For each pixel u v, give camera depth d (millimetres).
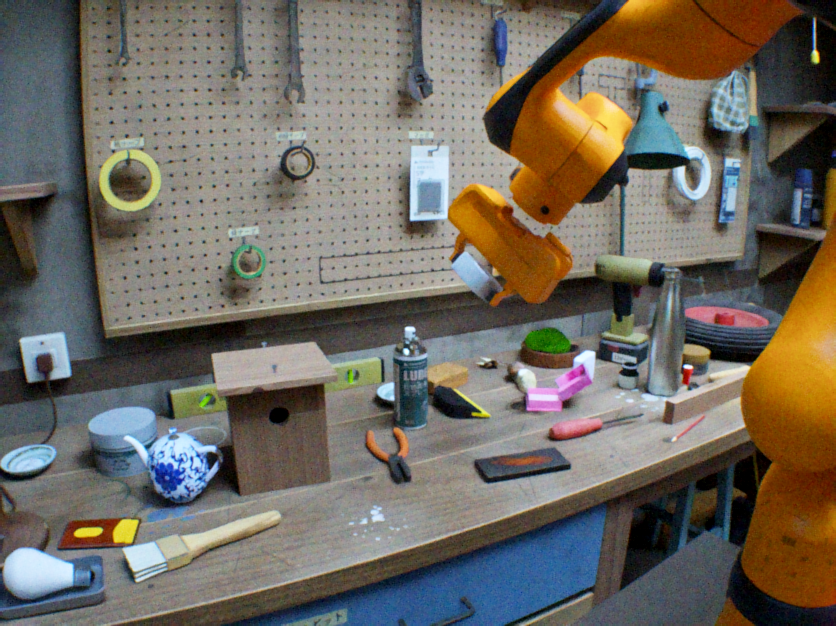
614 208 1502
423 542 745
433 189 1209
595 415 1109
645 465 918
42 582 579
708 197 1668
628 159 1234
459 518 795
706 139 1610
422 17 1148
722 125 1536
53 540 713
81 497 821
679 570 699
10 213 802
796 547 429
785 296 2063
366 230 1211
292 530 768
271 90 1056
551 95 659
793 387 356
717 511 1452
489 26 1219
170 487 786
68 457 939
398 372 1037
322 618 719
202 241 1069
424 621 800
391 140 1187
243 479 841
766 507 462
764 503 467
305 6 1041
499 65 1212
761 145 1796
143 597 624
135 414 940
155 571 663
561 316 1550
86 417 1074
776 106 1708
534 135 670
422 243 1276
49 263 981
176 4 938
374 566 717
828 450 345
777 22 445
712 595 647
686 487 1314
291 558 710
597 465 924
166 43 950
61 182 958
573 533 896
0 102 873
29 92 892
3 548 649
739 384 1153
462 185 1286
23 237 862
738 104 1511
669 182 1576
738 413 1090
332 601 719
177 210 1034
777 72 1763
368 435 1015
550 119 662
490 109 685
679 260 1662
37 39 874
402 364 1028
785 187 1913
